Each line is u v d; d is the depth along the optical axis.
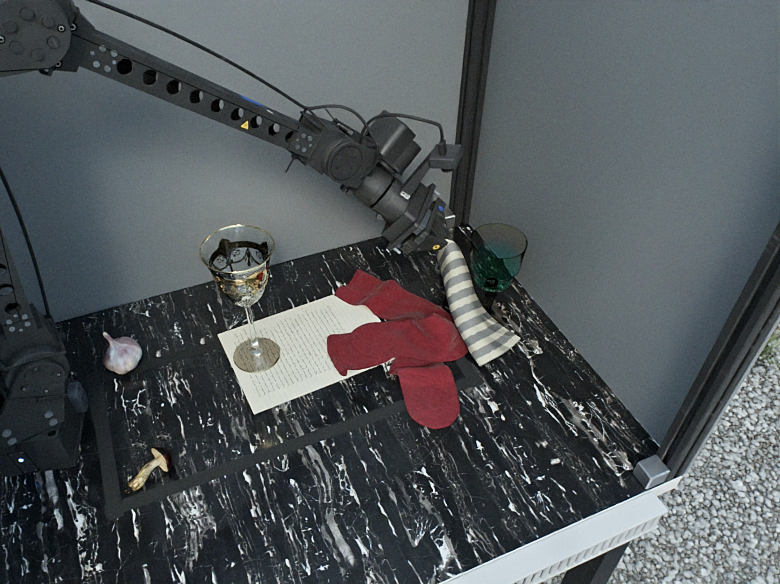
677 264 0.760
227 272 0.812
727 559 1.688
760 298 0.628
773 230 0.630
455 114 1.090
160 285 1.074
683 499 1.812
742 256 0.672
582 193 0.888
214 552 0.773
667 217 0.754
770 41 0.581
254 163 0.997
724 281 0.702
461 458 0.867
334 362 0.972
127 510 0.810
